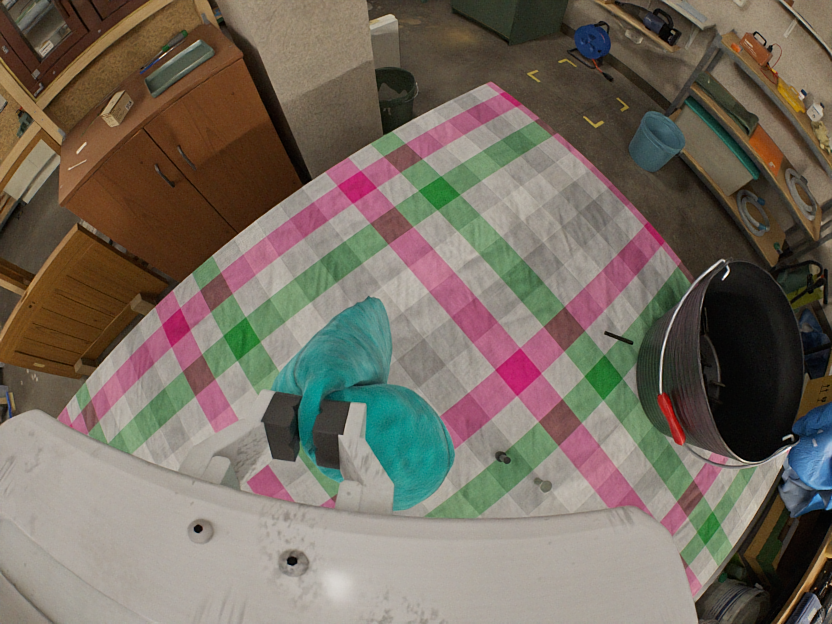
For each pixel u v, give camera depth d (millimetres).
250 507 62
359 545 59
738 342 521
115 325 1293
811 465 548
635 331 608
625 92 1808
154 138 731
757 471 507
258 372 592
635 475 532
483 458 552
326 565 54
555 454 550
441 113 752
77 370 1184
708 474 520
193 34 779
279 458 104
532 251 653
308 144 1240
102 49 586
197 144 864
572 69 1848
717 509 494
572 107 1733
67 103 650
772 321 430
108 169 676
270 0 642
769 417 395
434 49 1874
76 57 525
